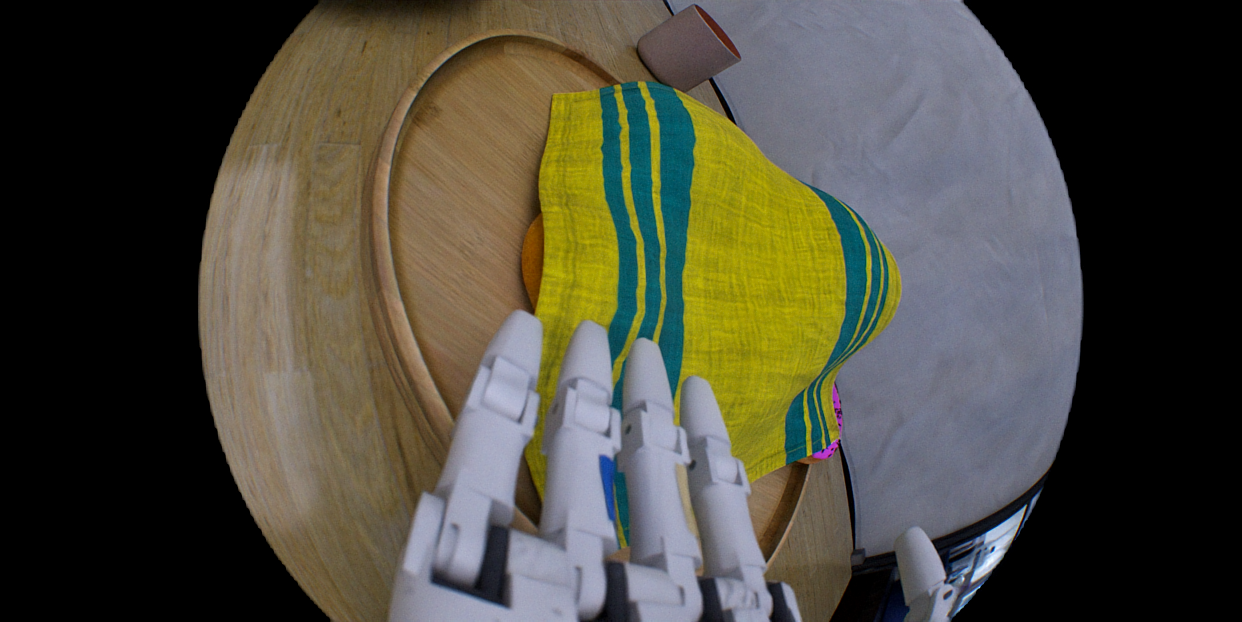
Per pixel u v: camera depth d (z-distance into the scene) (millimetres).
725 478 103
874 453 427
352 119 122
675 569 64
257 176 80
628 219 171
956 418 352
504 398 79
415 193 136
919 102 355
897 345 411
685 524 77
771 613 65
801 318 210
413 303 125
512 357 89
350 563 75
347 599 63
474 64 178
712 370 189
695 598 59
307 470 79
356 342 109
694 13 312
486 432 68
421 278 130
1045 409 252
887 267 238
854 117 417
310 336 95
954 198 357
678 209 194
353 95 123
